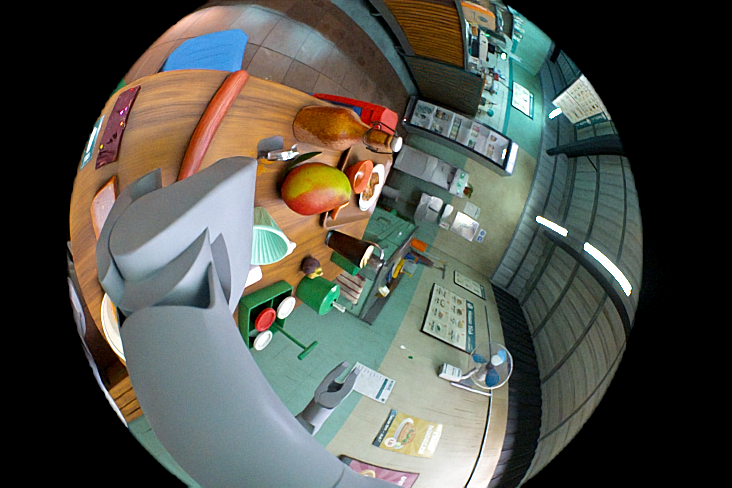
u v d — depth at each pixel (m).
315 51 0.780
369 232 1.830
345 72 1.157
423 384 1.126
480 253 3.290
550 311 1.670
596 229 0.851
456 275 2.870
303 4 0.287
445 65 1.267
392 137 0.289
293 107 0.291
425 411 0.911
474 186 3.006
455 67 1.223
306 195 0.349
